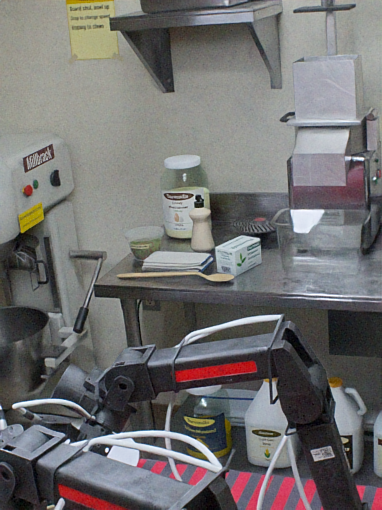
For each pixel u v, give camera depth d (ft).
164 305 10.225
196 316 10.129
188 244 8.840
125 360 3.964
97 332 10.695
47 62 9.622
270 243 8.634
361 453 8.339
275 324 9.813
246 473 5.582
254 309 9.837
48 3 9.363
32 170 8.910
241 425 9.375
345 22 8.369
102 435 4.020
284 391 3.730
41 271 9.019
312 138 7.645
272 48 8.414
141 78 9.309
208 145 9.322
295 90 7.762
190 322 9.822
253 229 8.679
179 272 7.868
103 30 9.253
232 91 9.016
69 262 9.884
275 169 9.160
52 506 3.898
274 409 8.382
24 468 3.011
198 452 8.785
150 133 9.504
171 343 10.380
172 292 7.747
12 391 9.026
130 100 9.445
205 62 9.002
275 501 5.260
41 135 9.537
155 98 9.337
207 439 8.703
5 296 10.034
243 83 8.944
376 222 8.273
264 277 7.761
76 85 9.601
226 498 2.768
